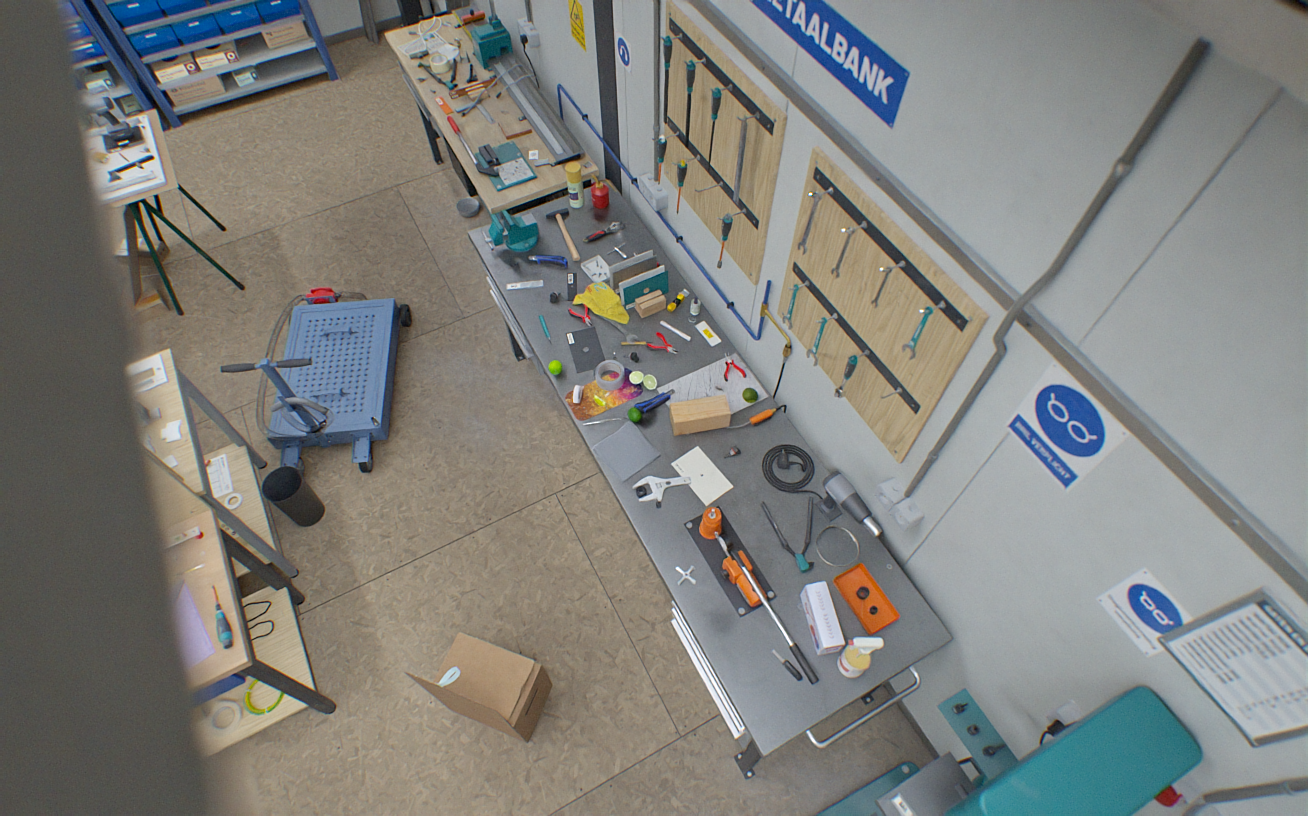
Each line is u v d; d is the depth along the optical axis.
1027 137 1.368
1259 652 1.364
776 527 2.464
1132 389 1.387
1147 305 1.289
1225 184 1.095
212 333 4.061
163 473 0.152
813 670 2.139
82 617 0.124
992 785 1.524
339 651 3.142
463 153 3.563
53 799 0.105
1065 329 1.471
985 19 1.345
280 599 3.060
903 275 1.828
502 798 2.843
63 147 0.198
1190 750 1.552
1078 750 1.553
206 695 0.128
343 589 3.286
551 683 3.033
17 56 0.210
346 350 3.772
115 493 0.142
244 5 4.669
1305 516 1.192
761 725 2.159
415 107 5.111
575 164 3.173
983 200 1.524
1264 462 1.216
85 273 0.174
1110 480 1.526
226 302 4.179
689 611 2.340
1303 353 1.094
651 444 2.652
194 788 0.118
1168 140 1.143
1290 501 1.204
